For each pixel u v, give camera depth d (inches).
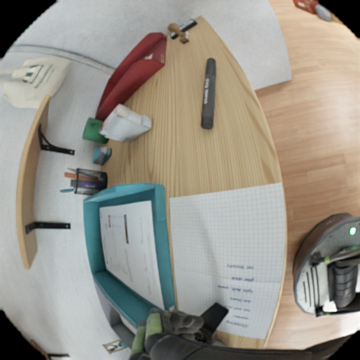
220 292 5.30
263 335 3.21
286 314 18.41
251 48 17.47
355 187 14.08
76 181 11.80
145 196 9.24
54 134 12.72
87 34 9.44
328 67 14.01
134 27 12.07
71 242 13.16
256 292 4.28
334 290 7.93
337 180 17.72
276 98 27.31
